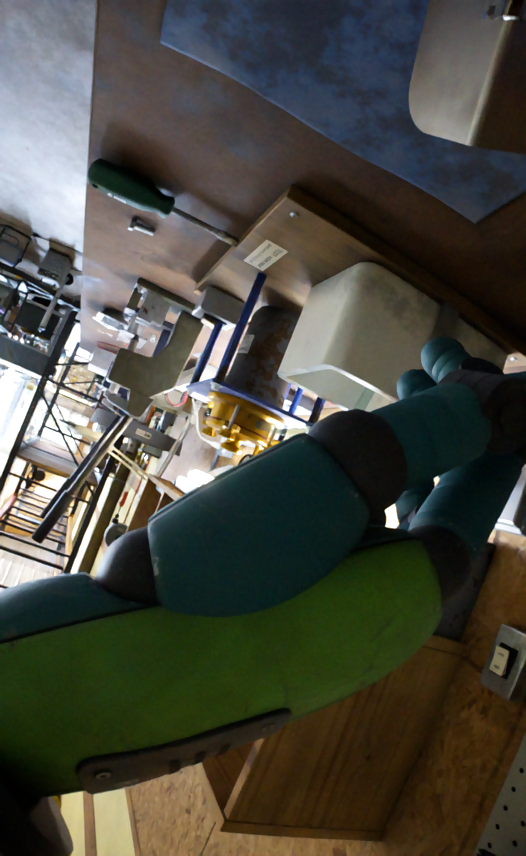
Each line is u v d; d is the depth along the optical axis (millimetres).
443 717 680
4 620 77
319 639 81
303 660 80
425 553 92
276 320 704
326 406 1393
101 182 527
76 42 1481
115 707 71
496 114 218
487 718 617
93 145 511
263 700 80
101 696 71
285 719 86
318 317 563
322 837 640
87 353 9162
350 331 499
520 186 338
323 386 644
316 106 345
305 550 81
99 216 699
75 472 1143
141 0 303
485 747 600
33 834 67
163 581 79
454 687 687
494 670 597
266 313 711
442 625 700
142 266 848
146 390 957
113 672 72
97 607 78
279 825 616
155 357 959
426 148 344
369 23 263
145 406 959
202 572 79
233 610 79
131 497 4967
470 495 104
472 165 340
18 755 70
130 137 474
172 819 1277
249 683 77
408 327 521
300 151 406
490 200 367
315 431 95
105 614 77
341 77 310
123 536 90
